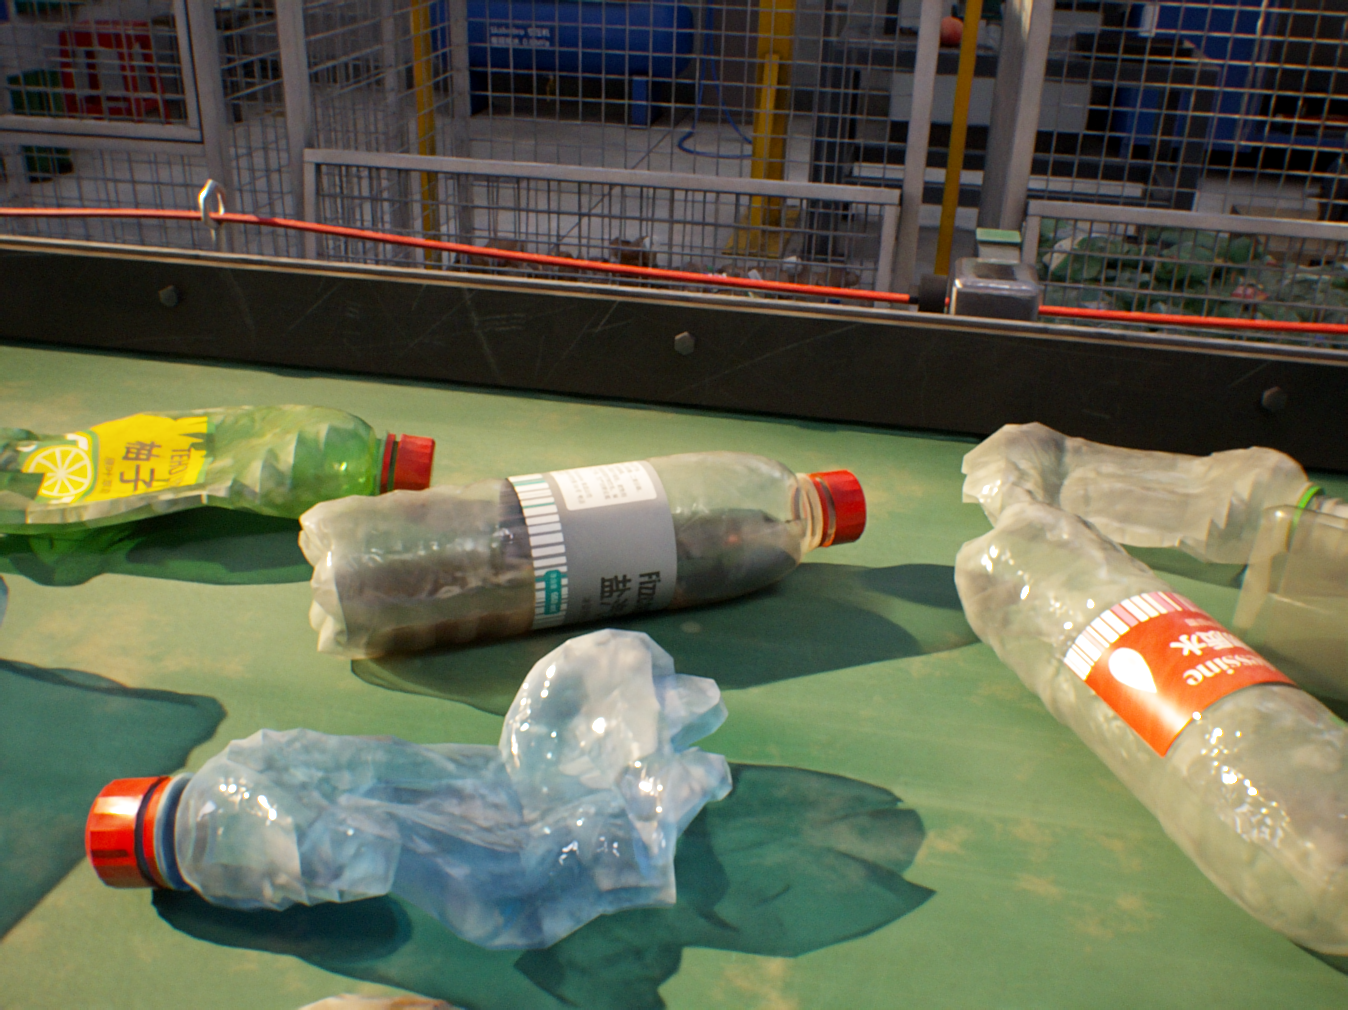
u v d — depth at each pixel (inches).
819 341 27.24
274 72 236.08
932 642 20.53
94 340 30.65
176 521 23.41
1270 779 17.68
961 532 23.83
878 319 27.02
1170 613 16.95
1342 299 93.52
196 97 82.45
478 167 80.01
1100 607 21.61
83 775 17.10
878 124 233.36
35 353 30.61
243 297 29.39
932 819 16.80
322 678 19.22
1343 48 219.01
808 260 155.60
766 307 27.43
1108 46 140.76
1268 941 15.02
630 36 216.60
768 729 18.42
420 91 109.42
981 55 143.18
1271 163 214.28
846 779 17.48
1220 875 15.99
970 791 17.32
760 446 26.96
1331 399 25.71
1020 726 18.63
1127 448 27.38
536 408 28.43
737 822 16.66
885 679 19.59
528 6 219.09
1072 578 22.44
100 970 14.19
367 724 18.27
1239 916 15.37
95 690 18.79
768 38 155.36
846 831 16.56
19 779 16.99
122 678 19.08
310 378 29.63
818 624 20.92
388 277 28.68
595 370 28.51
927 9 71.95
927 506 24.73
